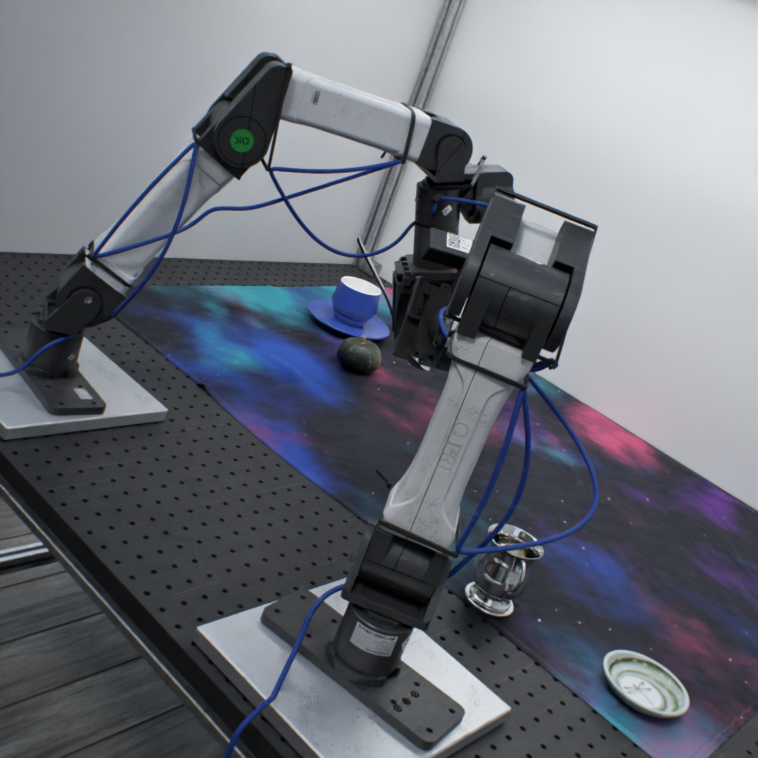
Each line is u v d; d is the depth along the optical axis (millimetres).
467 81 2005
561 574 1238
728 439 1706
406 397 1593
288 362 1552
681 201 1735
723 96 1677
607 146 1818
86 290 1141
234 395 1378
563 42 1863
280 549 1072
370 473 1307
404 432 1465
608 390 1845
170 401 1296
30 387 1162
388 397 1566
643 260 1786
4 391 1136
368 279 2132
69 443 1117
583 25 1834
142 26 1539
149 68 1584
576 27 1844
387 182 2122
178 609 922
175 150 1699
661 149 1752
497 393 786
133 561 964
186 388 1347
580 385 1882
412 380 1664
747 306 1672
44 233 1594
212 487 1139
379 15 1886
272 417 1356
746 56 1649
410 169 2110
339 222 2095
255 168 1850
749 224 1662
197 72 1653
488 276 751
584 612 1173
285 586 1013
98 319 1164
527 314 753
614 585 1261
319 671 885
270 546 1070
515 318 757
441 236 1144
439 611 1070
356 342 1602
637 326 1801
